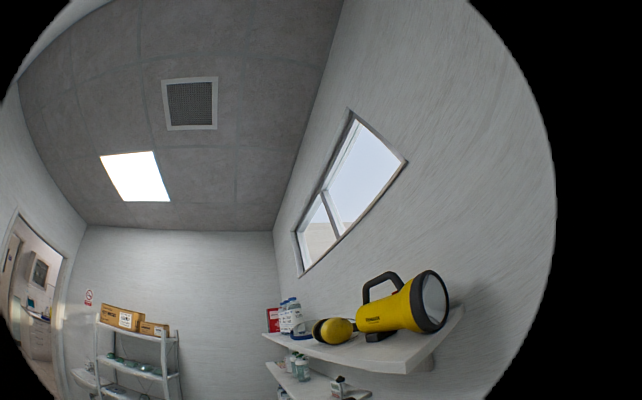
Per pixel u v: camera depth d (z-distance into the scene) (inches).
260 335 49.37
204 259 64.46
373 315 10.41
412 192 13.19
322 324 15.03
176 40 18.97
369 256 19.24
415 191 12.81
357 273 21.21
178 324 45.96
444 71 6.13
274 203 62.97
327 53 24.71
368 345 9.41
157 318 45.03
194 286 56.59
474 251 6.17
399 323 7.78
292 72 28.50
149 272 55.22
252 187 55.13
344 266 24.51
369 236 19.59
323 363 24.98
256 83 29.98
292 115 36.96
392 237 15.75
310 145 37.94
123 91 23.54
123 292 46.52
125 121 29.54
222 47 22.59
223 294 57.03
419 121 11.11
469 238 6.82
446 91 6.94
